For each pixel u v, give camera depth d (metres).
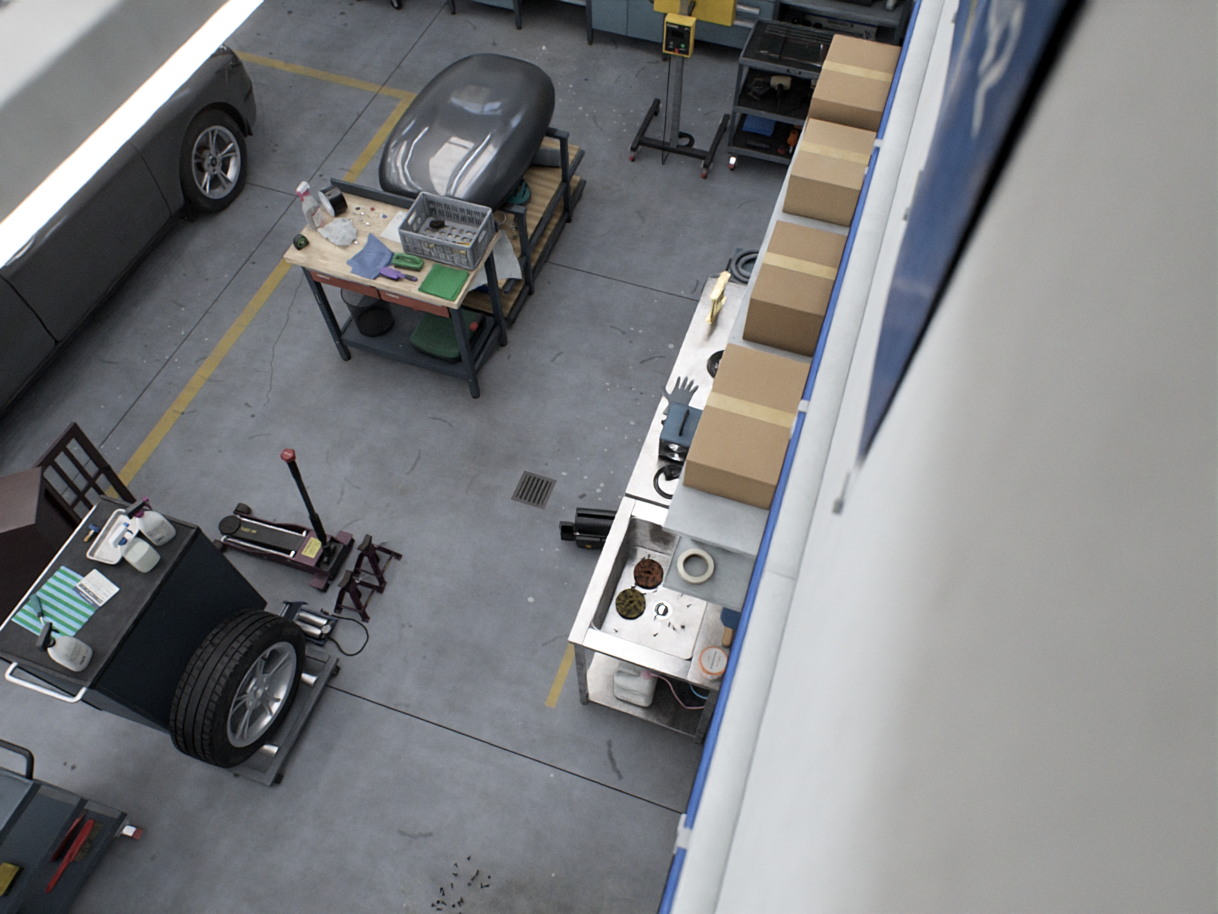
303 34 6.938
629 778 3.963
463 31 6.987
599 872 3.758
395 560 4.527
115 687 3.335
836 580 0.995
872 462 0.984
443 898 3.701
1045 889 0.264
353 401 5.062
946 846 0.362
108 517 3.563
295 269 5.608
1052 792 0.278
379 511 4.679
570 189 5.872
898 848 0.431
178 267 5.604
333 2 7.173
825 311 2.448
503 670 4.222
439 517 4.663
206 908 3.679
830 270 2.531
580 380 5.158
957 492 0.526
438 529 4.625
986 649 0.384
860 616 0.751
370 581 4.464
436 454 4.874
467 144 4.686
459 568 4.506
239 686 3.529
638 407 5.058
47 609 3.351
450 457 4.865
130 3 0.648
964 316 0.679
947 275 0.836
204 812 3.876
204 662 3.482
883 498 0.819
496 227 4.514
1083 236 0.424
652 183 6.072
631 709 3.998
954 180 0.874
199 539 3.569
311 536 4.416
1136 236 0.351
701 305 4.291
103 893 3.708
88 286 4.971
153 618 3.432
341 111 6.447
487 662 4.243
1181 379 0.273
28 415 4.988
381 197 4.621
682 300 5.500
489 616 4.368
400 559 4.528
